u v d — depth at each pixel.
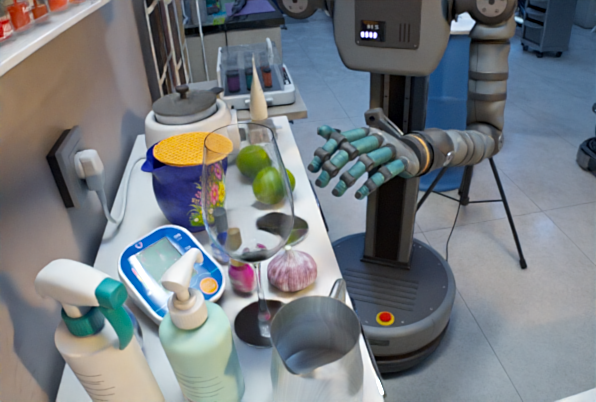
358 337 0.328
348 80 3.370
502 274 1.539
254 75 0.832
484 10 0.711
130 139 0.908
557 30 3.615
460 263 1.607
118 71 0.862
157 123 0.716
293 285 0.497
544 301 1.410
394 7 0.757
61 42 0.570
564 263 1.555
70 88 0.593
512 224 1.517
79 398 0.399
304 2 0.824
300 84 3.345
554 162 2.187
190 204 0.570
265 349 0.447
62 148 0.499
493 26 0.729
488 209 1.878
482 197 1.958
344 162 0.481
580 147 2.119
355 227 1.833
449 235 1.749
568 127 2.536
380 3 0.762
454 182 2.013
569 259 1.570
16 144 0.425
